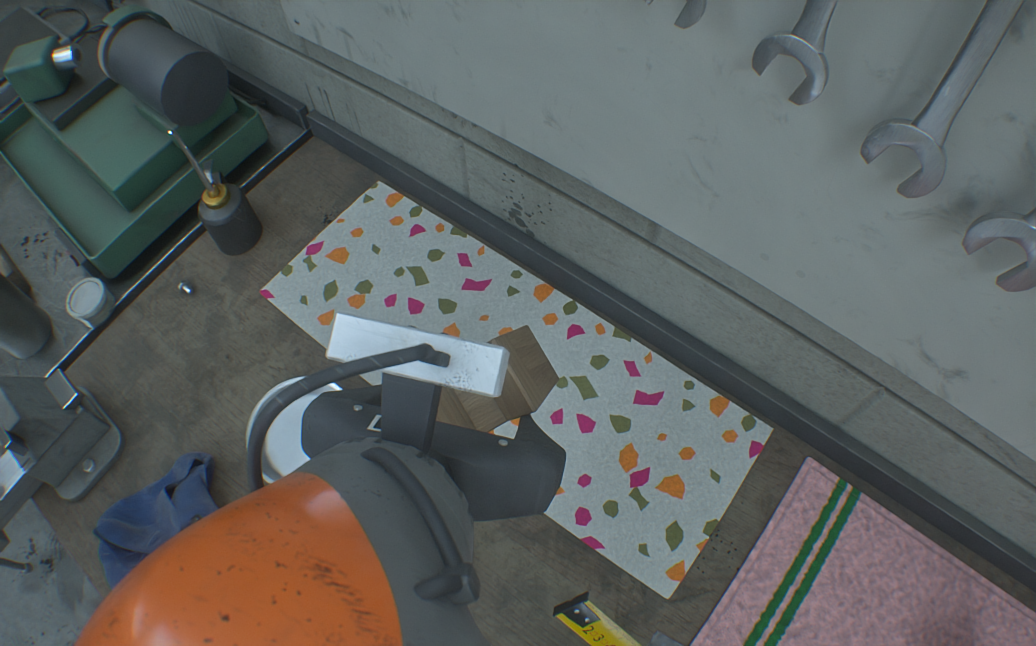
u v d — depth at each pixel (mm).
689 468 767
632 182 634
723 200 569
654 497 750
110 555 679
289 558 181
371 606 181
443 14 614
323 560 187
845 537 716
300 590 172
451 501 285
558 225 823
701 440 785
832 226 504
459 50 644
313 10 755
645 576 702
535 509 377
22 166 1007
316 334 861
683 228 636
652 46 488
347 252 928
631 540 724
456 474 359
